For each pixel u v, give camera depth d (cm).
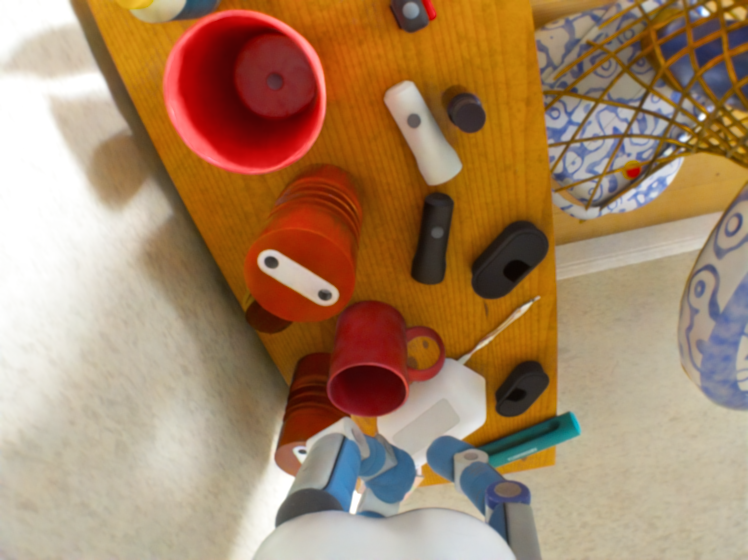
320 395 45.8
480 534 8.7
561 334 99.9
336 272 28.5
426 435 50.6
